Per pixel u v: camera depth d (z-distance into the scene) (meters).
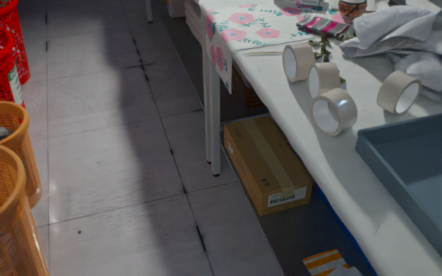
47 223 1.853
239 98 2.166
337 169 0.881
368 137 0.910
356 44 1.202
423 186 0.838
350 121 0.918
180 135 2.305
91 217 1.878
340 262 1.445
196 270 1.677
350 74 1.161
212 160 2.007
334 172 0.874
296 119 1.009
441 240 0.710
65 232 1.817
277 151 1.692
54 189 2.005
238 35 1.329
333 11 1.463
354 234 0.777
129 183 2.035
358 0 1.351
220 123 2.032
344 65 1.197
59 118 2.420
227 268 1.684
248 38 1.314
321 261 1.448
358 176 0.866
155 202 1.944
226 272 1.670
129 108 2.493
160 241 1.781
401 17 1.149
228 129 1.797
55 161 2.151
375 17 1.168
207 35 1.502
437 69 1.040
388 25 1.148
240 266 1.690
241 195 1.976
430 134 0.960
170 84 2.686
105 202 1.944
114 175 2.075
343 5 1.366
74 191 1.996
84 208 1.917
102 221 1.861
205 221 1.861
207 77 1.814
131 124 2.378
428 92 1.066
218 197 1.967
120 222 1.857
